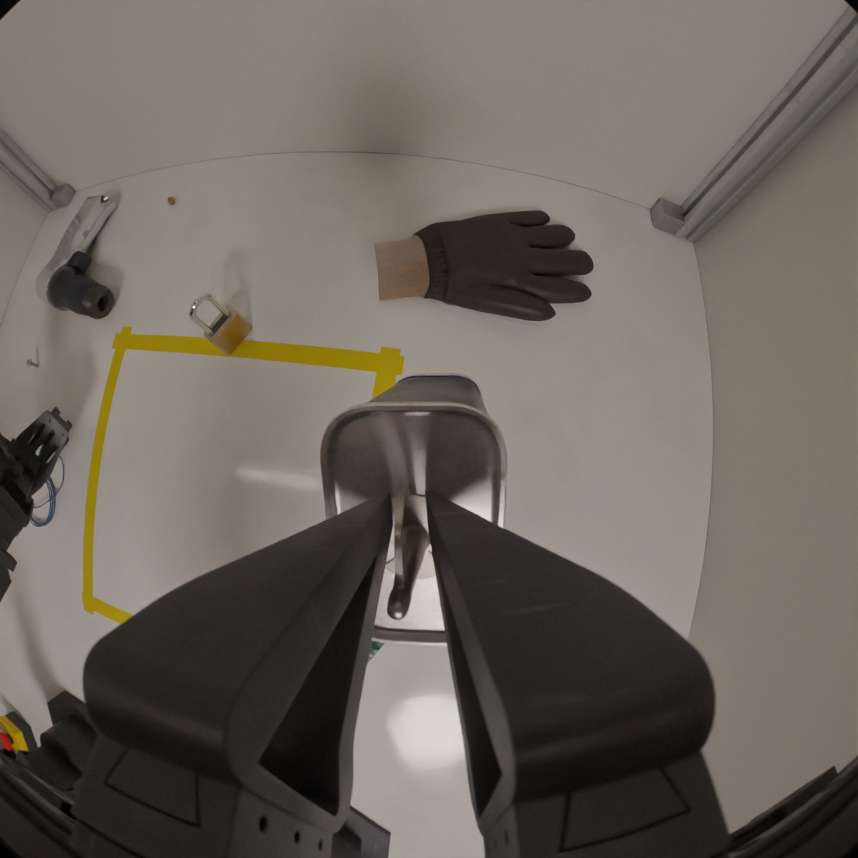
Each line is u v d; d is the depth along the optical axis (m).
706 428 0.436
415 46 0.285
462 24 0.249
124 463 0.393
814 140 0.189
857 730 0.101
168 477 0.395
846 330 0.213
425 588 0.110
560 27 0.231
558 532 0.409
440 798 0.351
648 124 0.329
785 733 0.180
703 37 0.175
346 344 0.427
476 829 0.342
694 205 0.424
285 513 0.398
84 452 0.391
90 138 0.335
